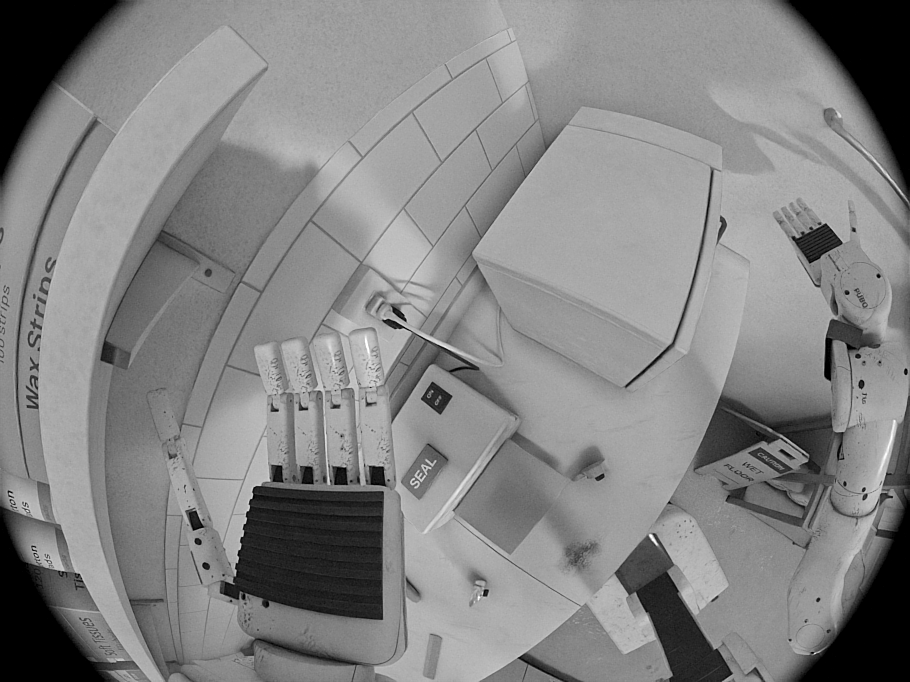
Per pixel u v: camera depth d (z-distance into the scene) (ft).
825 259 0.306
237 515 1.124
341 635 0.197
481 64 0.964
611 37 0.656
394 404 1.865
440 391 1.448
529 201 1.042
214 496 0.962
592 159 0.989
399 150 0.995
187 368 0.732
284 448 0.419
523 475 1.380
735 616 1.393
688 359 1.317
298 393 0.459
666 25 0.390
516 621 1.185
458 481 1.274
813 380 1.162
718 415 3.067
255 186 0.675
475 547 1.478
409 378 1.860
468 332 1.972
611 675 1.969
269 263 0.839
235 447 1.006
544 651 2.744
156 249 0.413
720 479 2.584
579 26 0.689
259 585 0.224
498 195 1.674
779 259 0.962
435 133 1.068
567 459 1.461
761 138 0.522
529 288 1.034
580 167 1.000
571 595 1.141
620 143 0.957
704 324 1.317
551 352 1.698
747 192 0.869
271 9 0.275
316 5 0.358
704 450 3.023
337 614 0.216
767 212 0.829
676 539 2.011
